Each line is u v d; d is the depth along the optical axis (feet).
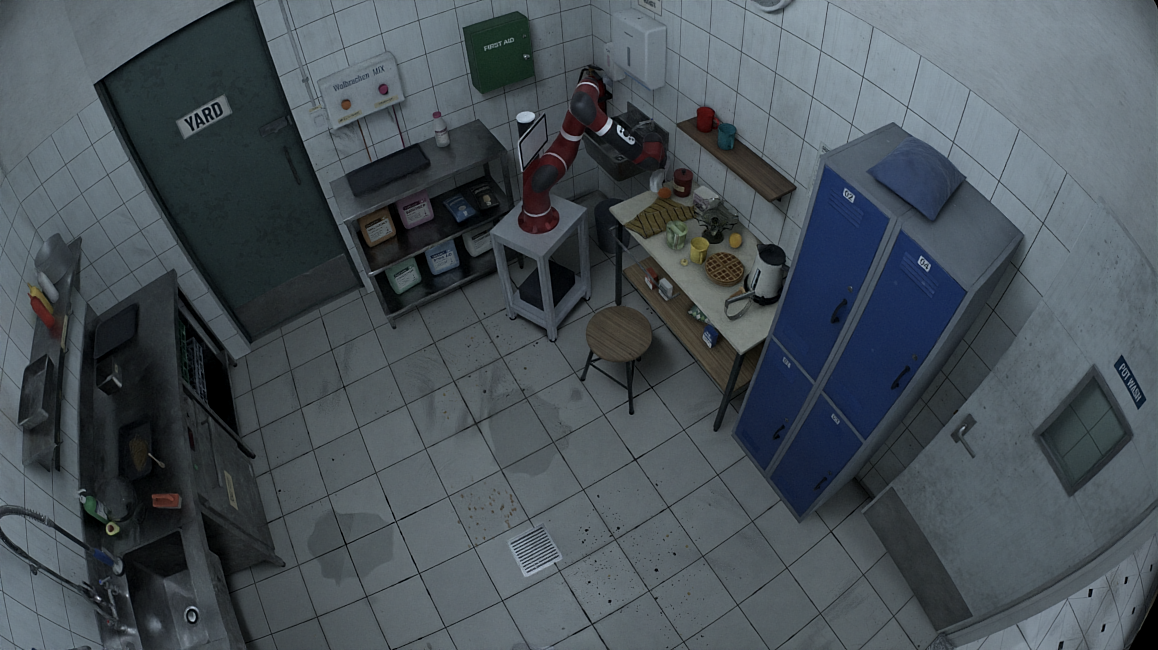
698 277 8.128
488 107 10.314
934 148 4.489
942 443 5.740
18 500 3.859
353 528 8.599
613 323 8.962
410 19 8.337
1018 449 4.420
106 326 8.011
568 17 9.753
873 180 4.571
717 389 9.761
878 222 4.500
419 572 8.100
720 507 8.408
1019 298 4.348
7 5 3.655
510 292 10.518
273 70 7.865
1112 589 4.979
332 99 8.242
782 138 7.054
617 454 9.178
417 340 10.959
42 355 5.092
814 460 6.982
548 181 8.437
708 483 8.691
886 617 6.731
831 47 5.503
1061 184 3.371
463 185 11.203
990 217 4.199
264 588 7.864
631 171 9.786
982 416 4.953
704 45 7.578
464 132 10.107
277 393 10.383
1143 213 2.389
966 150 4.401
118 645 4.420
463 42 9.122
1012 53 3.323
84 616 4.091
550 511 8.648
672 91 8.879
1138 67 1.815
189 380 8.930
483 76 9.326
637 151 7.814
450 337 10.945
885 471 7.533
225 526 6.663
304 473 9.269
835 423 6.253
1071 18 2.422
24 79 4.792
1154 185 2.133
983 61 3.705
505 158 9.775
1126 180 2.515
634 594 7.676
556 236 9.159
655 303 9.741
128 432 6.593
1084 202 3.148
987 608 5.038
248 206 9.343
